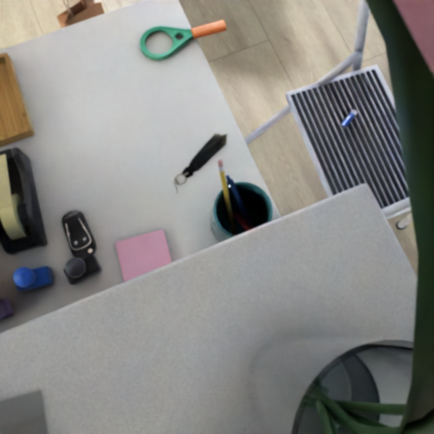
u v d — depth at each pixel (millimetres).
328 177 1051
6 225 649
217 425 353
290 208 1500
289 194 1512
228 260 386
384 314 374
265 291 379
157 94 775
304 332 371
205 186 733
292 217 395
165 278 382
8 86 770
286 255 387
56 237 712
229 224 710
